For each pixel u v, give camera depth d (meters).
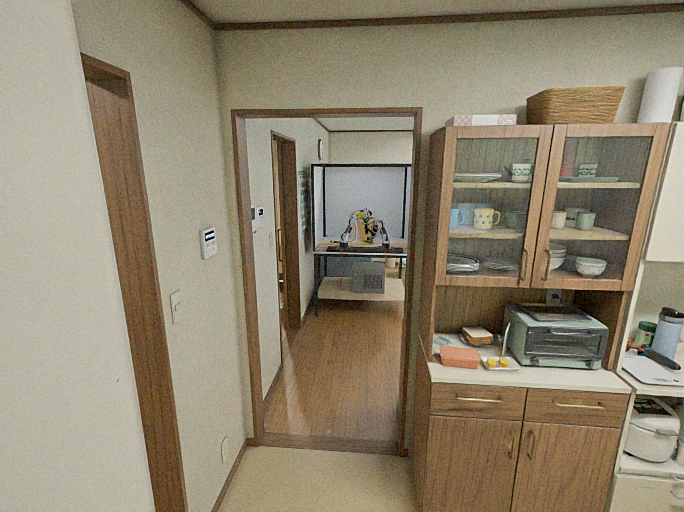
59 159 0.069
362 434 2.313
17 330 0.062
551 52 1.547
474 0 1.409
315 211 4.107
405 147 5.925
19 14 0.061
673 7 1.462
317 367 3.091
